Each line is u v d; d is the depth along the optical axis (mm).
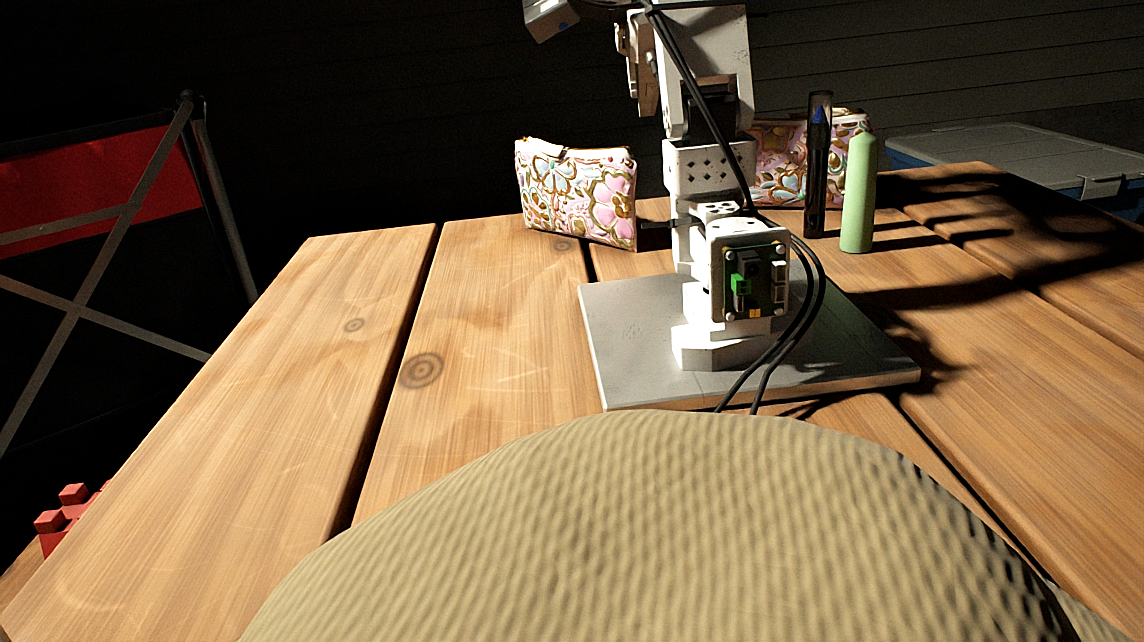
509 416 418
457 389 452
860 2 2609
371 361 498
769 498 163
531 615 142
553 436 197
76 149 1174
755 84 2712
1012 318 462
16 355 1189
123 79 2578
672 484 171
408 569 157
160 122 1245
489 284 603
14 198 1136
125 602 316
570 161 639
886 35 2663
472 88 2661
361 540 171
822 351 427
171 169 1277
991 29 2673
